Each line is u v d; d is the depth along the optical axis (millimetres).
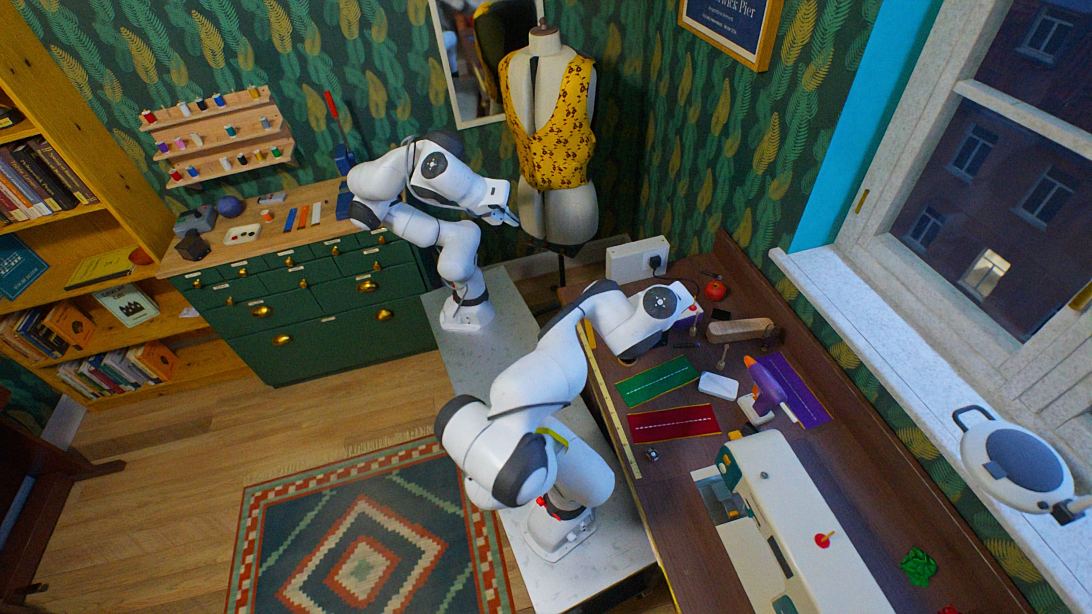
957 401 956
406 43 1762
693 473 1141
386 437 2143
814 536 833
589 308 929
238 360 2441
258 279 1856
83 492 2099
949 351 1035
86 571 1841
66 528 1981
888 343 1076
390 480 1990
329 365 2316
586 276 2731
